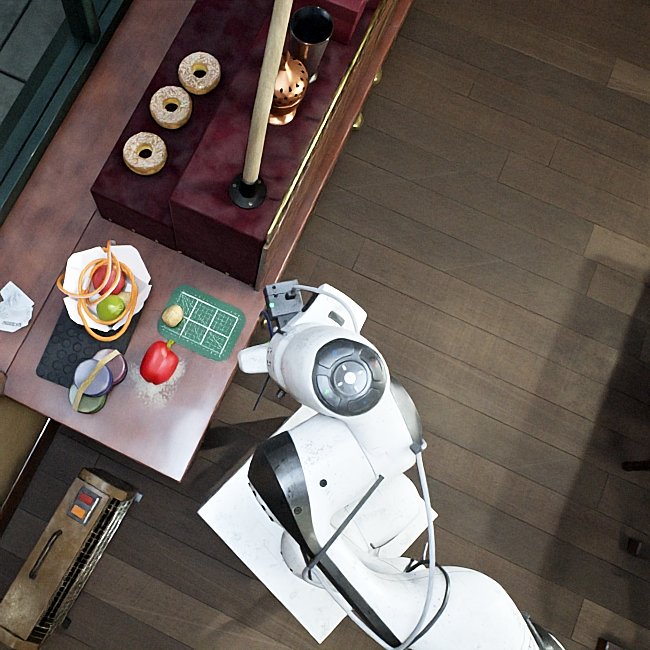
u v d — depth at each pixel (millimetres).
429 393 1847
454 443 1818
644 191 1976
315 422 598
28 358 1308
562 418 1832
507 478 1797
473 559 1752
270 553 1317
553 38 2089
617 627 1715
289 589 1302
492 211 1964
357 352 529
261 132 922
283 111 1076
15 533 1768
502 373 1859
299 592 1301
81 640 1711
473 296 1907
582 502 1783
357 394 528
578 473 1800
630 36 2090
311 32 1097
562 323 1890
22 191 1385
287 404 1841
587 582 1740
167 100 1259
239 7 1329
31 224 1369
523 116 2030
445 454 1811
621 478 1797
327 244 1942
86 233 1365
